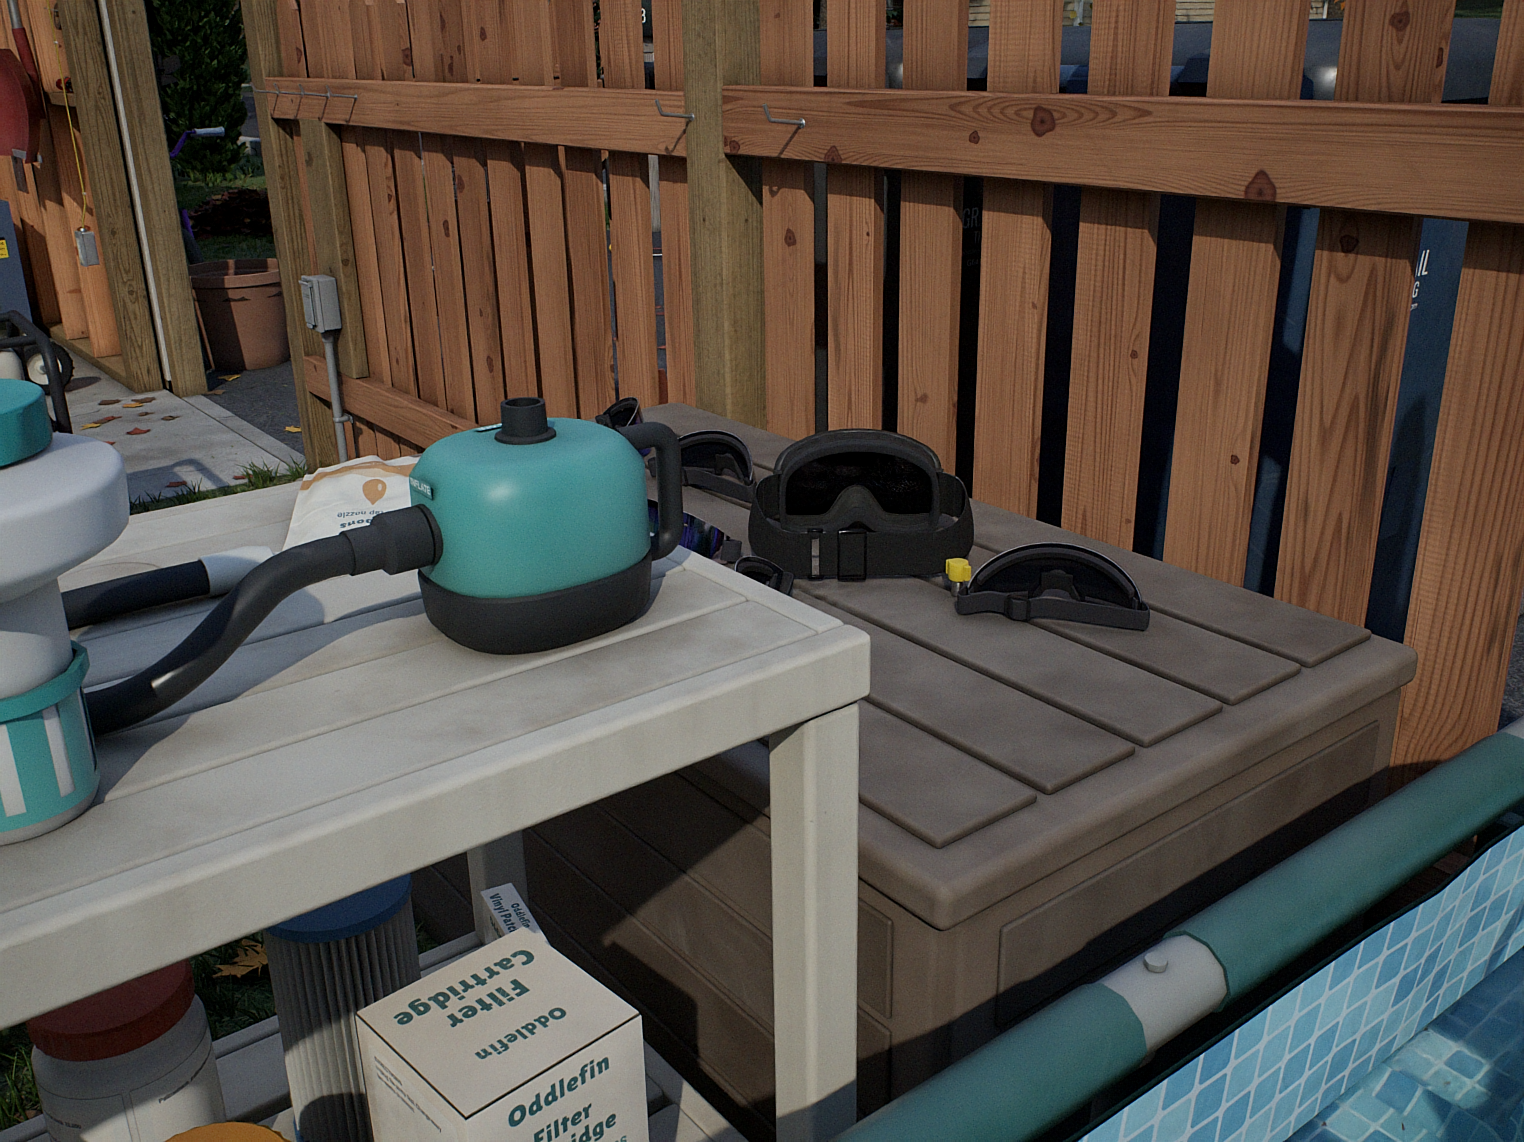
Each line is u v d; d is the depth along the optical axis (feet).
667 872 3.854
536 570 2.352
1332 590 4.408
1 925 1.708
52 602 1.863
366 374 10.473
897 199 6.659
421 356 9.668
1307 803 3.760
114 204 14.083
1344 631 3.959
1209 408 4.614
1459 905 2.881
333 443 11.599
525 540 2.328
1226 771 3.415
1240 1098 2.489
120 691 2.128
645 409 6.450
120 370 15.212
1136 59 4.525
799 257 6.128
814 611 2.582
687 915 3.818
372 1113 2.784
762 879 3.454
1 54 13.886
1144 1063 2.433
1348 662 3.828
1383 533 5.965
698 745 2.298
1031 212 5.022
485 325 8.760
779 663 2.376
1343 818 3.953
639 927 4.078
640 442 2.591
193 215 26.359
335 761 2.084
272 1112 3.488
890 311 6.926
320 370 10.983
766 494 4.673
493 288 8.657
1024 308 5.155
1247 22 4.187
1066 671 3.749
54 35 13.853
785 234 6.169
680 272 6.891
